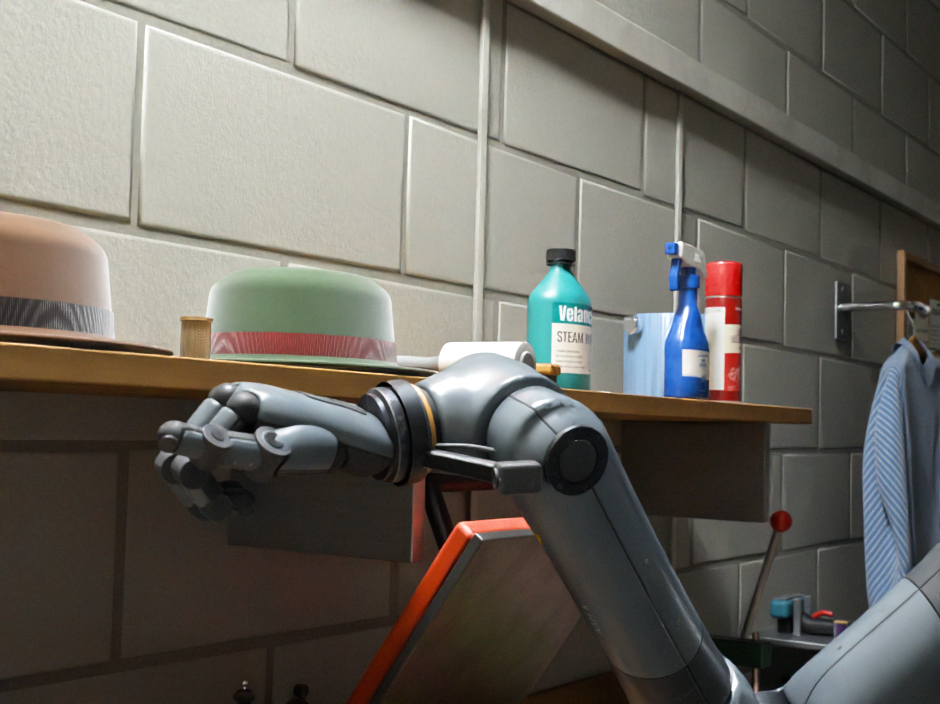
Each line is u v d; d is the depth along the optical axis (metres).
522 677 1.471
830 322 3.050
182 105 1.375
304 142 1.534
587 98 2.100
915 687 0.868
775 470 2.752
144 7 1.335
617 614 0.798
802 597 2.661
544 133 1.987
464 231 1.806
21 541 1.203
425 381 0.797
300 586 1.519
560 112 2.028
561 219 2.028
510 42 1.911
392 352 1.269
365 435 0.746
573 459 0.739
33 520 1.214
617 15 2.125
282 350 1.178
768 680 2.640
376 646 1.634
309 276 1.204
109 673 1.287
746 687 0.871
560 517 0.757
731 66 2.589
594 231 2.113
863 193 3.268
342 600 1.581
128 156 1.314
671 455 2.117
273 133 1.490
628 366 2.044
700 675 0.834
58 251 0.942
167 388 0.963
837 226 3.100
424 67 1.734
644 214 2.262
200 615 1.387
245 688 1.166
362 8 1.627
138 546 1.318
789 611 2.586
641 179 2.258
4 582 1.187
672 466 2.115
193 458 0.679
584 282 2.083
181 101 1.374
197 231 1.391
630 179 2.222
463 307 1.803
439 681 1.311
